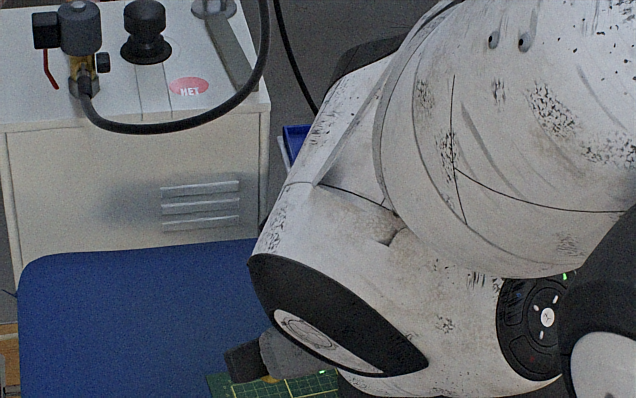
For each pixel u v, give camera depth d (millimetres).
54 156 1443
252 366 905
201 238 1554
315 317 696
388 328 701
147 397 1216
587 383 347
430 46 480
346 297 688
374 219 697
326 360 751
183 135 1458
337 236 692
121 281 1333
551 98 401
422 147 475
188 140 1464
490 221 463
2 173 1444
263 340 895
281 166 3020
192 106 1442
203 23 1582
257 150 1490
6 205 1472
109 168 1467
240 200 1530
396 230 700
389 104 518
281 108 3205
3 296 2642
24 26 1564
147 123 1439
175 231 1540
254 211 1544
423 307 693
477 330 687
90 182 1474
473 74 434
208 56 1524
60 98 1446
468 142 444
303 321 708
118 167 1468
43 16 1392
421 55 488
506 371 692
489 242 479
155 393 1221
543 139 412
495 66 422
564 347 357
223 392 1222
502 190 443
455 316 691
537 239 458
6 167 1440
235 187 1512
